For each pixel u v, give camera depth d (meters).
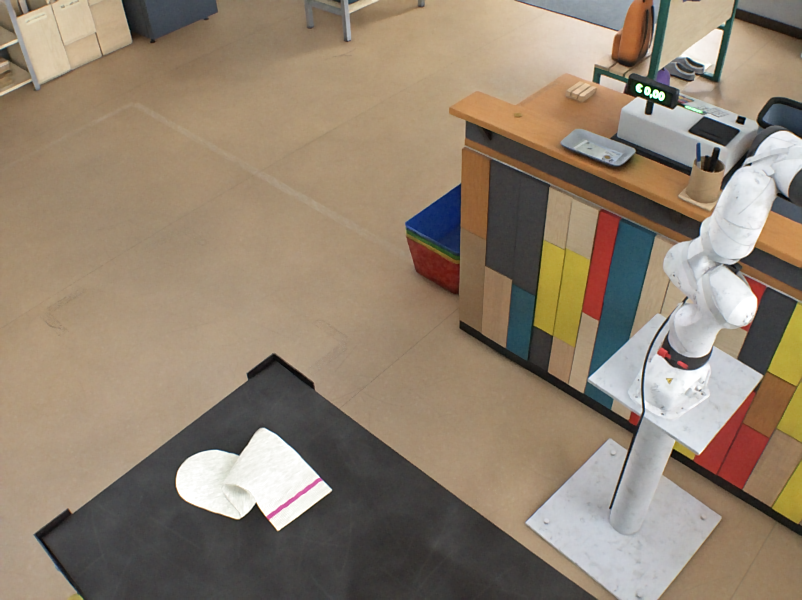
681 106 2.190
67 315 3.255
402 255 3.456
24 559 2.388
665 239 2.103
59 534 0.862
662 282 2.186
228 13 5.674
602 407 2.724
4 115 4.680
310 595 0.802
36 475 2.638
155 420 2.811
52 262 3.532
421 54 4.972
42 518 2.505
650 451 2.051
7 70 4.866
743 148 2.118
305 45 5.158
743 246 1.529
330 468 0.922
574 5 5.511
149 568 0.829
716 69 4.540
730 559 2.299
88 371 3.006
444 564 0.823
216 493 0.898
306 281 3.353
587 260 2.362
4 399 2.908
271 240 3.576
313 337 3.100
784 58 4.844
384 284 3.318
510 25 5.278
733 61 4.807
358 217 3.679
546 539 2.382
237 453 0.943
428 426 2.748
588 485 2.520
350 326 3.137
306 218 3.691
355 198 3.795
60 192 3.971
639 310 2.315
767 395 2.127
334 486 0.903
